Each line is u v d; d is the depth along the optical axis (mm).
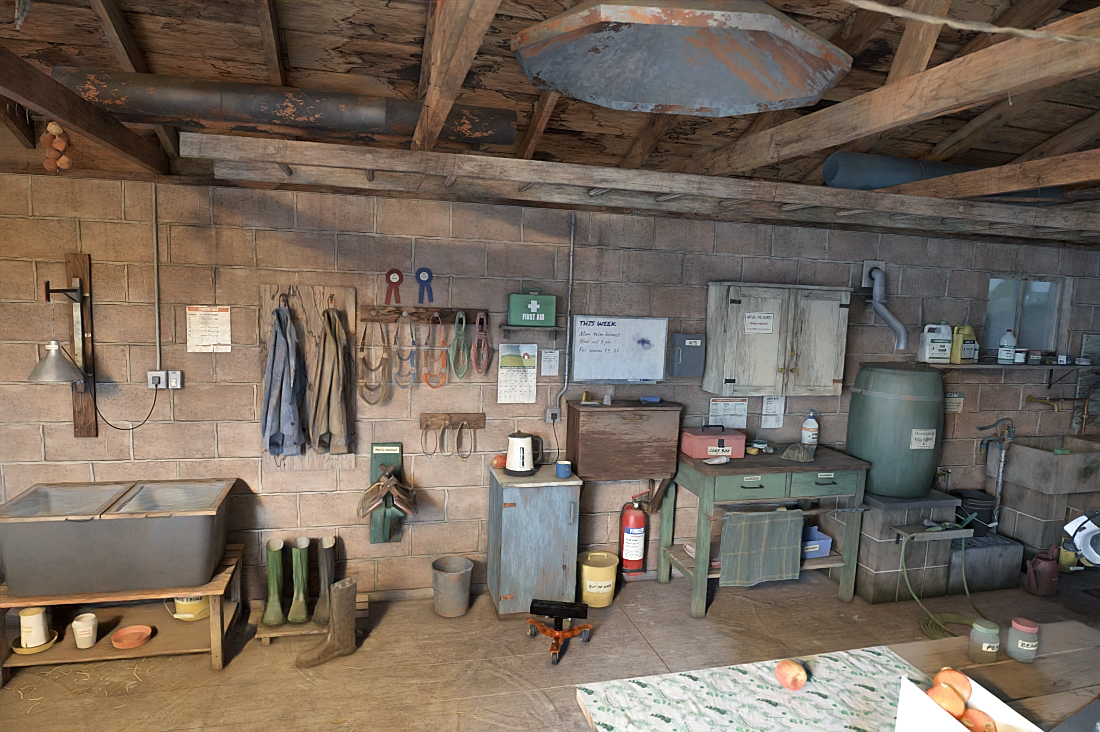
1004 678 1870
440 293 3725
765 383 4027
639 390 4109
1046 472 4427
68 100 2216
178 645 3098
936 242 4541
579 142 3702
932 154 3937
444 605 3691
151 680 2988
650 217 3983
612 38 1993
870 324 4475
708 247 4107
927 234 4517
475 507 3935
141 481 3377
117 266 3296
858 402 4188
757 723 1638
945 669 1572
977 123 3637
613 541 4196
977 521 4388
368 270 3609
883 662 1936
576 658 3333
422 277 3677
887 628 3745
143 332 3364
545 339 3914
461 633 3532
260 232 3447
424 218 3649
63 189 3191
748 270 4197
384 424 3737
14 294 3195
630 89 2216
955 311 4656
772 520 3740
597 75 2128
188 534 3009
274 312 3356
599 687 1769
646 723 1625
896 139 3837
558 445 4020
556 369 3947
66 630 3175
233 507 3585
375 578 3830
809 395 4111
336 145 2027
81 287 3230
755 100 2108
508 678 3137
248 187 3407
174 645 3096
